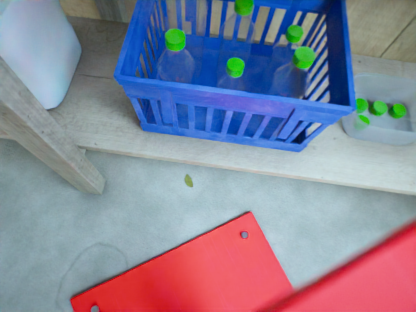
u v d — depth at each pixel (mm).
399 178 647
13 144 879
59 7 606
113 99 690
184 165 879
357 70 760
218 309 724
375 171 651
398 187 639
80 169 658
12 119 428
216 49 754
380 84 746
